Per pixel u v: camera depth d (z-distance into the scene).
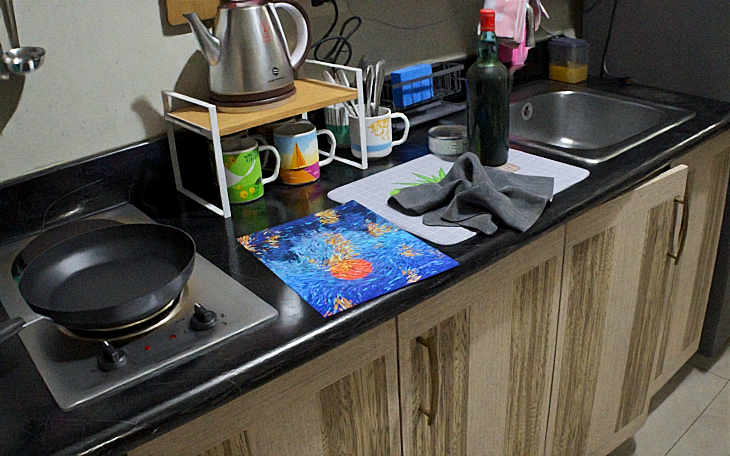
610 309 1.324
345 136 1.389
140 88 1.173
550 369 1.262
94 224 1.073
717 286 1.805
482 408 1.136
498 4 1.519
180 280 0.810
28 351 0.770
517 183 1.150
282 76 1.157
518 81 1.840
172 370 0.737
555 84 1.808
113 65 1.127
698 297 1.750
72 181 1.114
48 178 1.084
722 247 1.760
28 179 1.061
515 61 1.757
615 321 1.352
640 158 1.262
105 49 1.109
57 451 0.616
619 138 1.668
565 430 1.380
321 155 1.377
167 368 0.741
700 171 1.511
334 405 0.885
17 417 0.661
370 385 0.921
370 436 0.954
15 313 0.852
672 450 1.666
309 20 1.238
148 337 0.796
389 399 0.958
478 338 1.064
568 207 1.092
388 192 1.168
